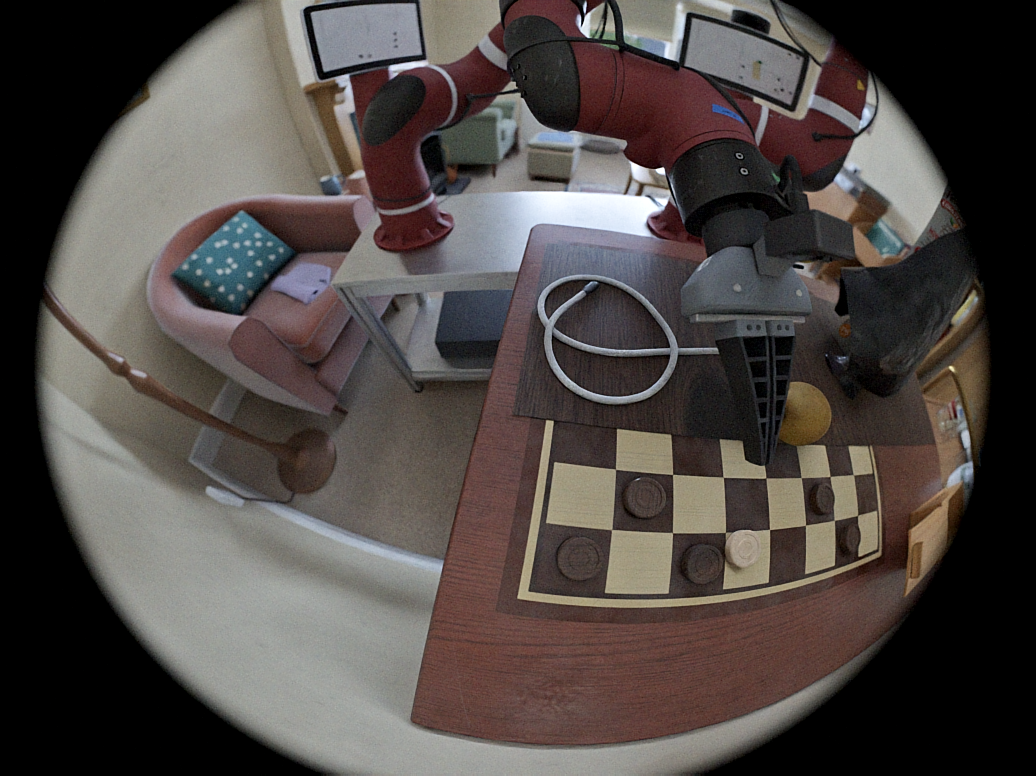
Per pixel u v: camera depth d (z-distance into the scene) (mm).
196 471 674
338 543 640
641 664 127
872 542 134
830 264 1326
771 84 244
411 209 552
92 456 181
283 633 166
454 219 675
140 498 231
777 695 71
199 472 686
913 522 117
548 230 401
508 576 172
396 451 938
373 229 670
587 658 135
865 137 755
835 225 89
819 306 320
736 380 170
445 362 965
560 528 190
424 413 1018
